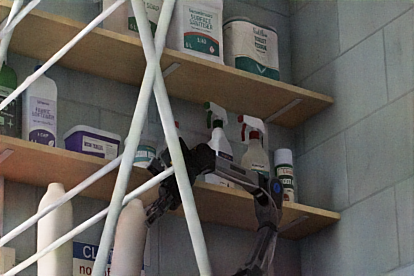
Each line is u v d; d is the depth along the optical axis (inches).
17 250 144.70
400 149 155.66
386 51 160.53
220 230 162.97
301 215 160.98
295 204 158.94
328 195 166.65
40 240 120.52
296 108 168.56
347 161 164.22
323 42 172.21
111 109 157.55
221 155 157.61
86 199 152.00
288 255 168.75
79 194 151.17
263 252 146.87
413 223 151.81
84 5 159.12
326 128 169.00
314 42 173.98
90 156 142.40
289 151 166.58
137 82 159.51
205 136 165.43
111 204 52.93
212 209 157.68
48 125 144.81
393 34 159.81
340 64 168.31
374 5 163.87
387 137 158.07
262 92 163.63
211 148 157.84
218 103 166.15
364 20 165.22
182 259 158.22
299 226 164.78
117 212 52.77
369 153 160.64
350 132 164.51
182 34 158.34
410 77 155.90
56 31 146.49
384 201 156.89
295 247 169.85
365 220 159.50
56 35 147.37
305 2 177.09
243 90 162.86
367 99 162.46
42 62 153.21
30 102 144.49
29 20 143.87
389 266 154.44
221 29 161.94
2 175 144.75
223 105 166.78
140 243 137.75
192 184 143.21
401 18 158.90
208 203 155.70
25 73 151.37
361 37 165.27
